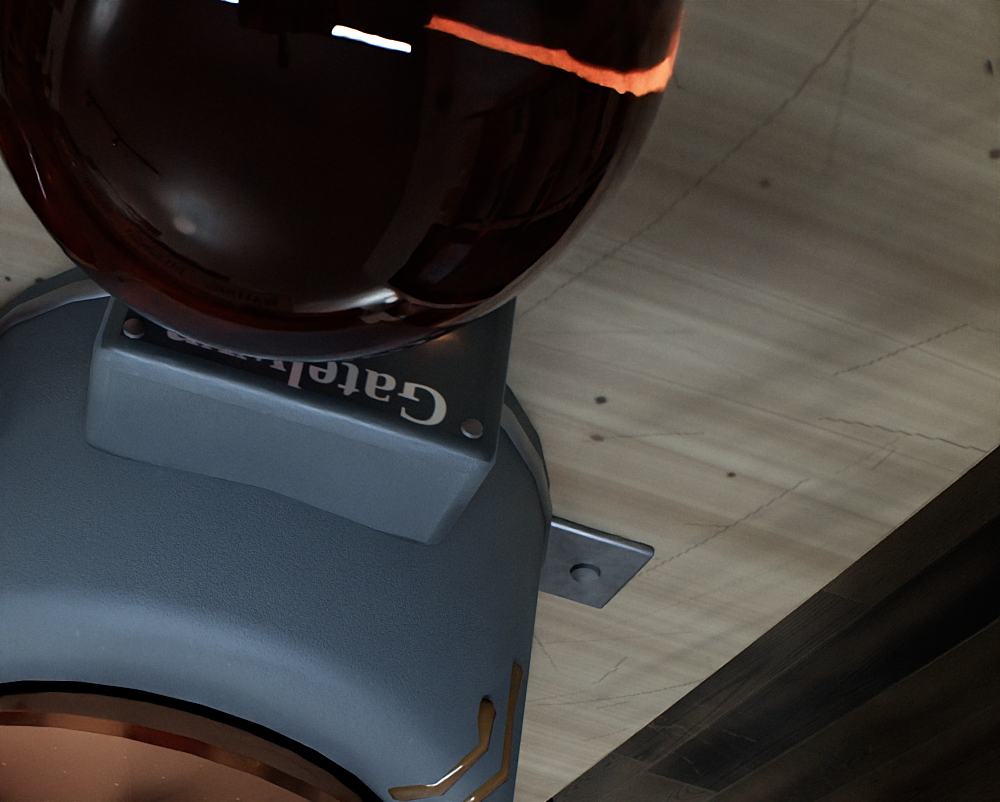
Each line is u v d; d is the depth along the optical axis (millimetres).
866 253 206
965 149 183
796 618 1723
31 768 233
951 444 239
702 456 264
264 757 222
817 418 244
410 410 195
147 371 195
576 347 246
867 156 190
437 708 215
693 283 223
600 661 349
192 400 198
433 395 197
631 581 311
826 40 175
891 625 1675
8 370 249
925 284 208
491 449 195
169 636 206
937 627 1650
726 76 185
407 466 198
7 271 270
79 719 218
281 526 212
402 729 215
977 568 1518
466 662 222
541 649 352
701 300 226
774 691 1908
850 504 264
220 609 203
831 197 198
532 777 428
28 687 232
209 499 213
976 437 235
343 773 232
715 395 247
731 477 267
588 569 305
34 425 232
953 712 1821
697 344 236
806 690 1880
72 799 238
